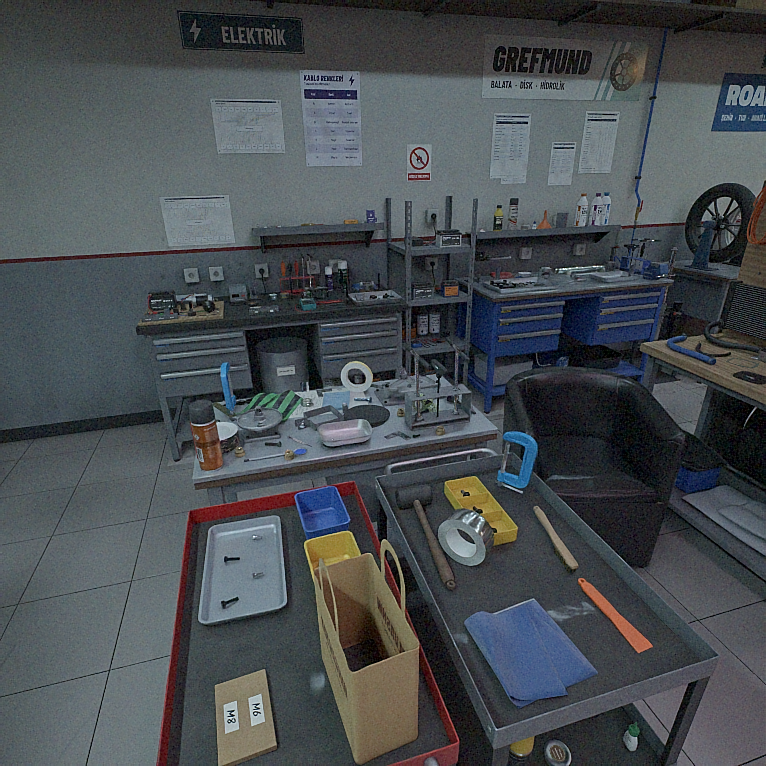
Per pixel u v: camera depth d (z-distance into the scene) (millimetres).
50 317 3122
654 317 3700
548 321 3445
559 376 2395
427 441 1504
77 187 2889
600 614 1005
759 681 1704
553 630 965
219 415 1685
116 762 1505
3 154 2733
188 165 3000
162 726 773
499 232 3528
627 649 931
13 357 3155
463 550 1149
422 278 3716
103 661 1820
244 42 2831
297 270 3317
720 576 2143
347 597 895
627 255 3893
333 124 3128
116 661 1820
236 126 2986
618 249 4096
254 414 1540
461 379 4179
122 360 3349
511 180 3601
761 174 4194
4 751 1540
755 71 3797
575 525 1236
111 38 2664
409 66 3119
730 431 2593
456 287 3359
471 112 3335
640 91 3602
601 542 1145
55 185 2856
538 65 3331
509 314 3334
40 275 3015
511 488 1397
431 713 827
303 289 3410
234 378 2976
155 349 2780
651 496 2046
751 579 2125
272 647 949
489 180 3558
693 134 3865
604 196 3769
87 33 2629
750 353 2202
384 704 720
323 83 3023
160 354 2799
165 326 2717
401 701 733
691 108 3772
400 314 3111
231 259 3284
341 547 1158
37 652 1860
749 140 4028
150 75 2775
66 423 3413
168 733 799
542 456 2248
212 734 803
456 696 1180
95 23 2622
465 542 1173
